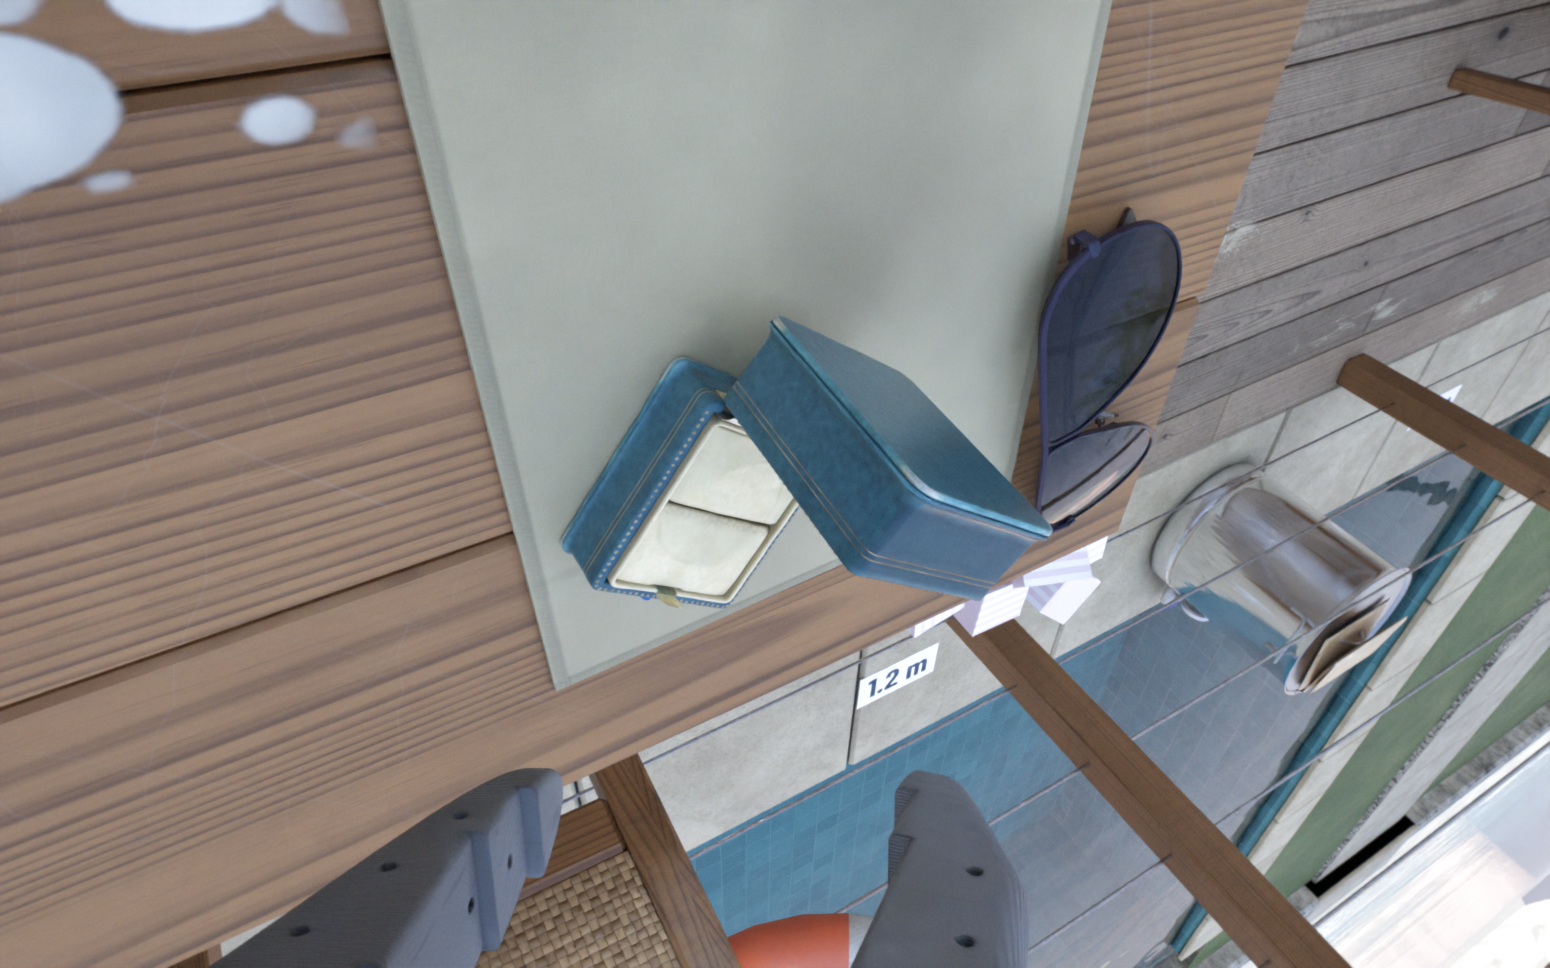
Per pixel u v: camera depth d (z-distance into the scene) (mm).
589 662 302
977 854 92
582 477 256
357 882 89
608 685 319
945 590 218
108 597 211
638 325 237
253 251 184
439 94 182
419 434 227
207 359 192
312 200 184
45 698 219
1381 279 2127
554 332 226
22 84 152
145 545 208
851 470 201
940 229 269
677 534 256
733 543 270
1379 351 2348
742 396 228
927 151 250
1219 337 1913
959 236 275
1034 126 264
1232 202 338
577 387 238
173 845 263
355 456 221
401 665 267
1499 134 2013
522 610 278
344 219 189
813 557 330
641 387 248
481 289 210
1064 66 257
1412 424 2186
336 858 301
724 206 229
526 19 182
